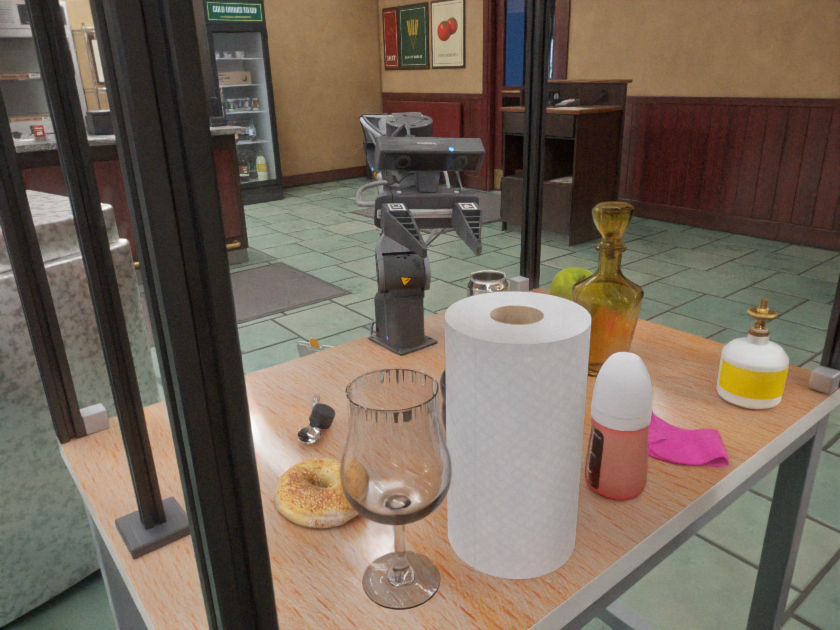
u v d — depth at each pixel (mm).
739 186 4904
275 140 6685
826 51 4253
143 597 566
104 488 718
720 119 4893
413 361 1007
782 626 1543
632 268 4253
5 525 1512
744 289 3803
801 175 4548
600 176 4816
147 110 241
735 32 4664
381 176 1119
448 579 576
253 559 328
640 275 4107
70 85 493
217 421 302
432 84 7322
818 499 1979
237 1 6085
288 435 812
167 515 652
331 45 7491
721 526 1878
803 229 4623
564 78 5891
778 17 4424
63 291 1519
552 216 4850
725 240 4845
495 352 499
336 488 655
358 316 3565
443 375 752
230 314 284
